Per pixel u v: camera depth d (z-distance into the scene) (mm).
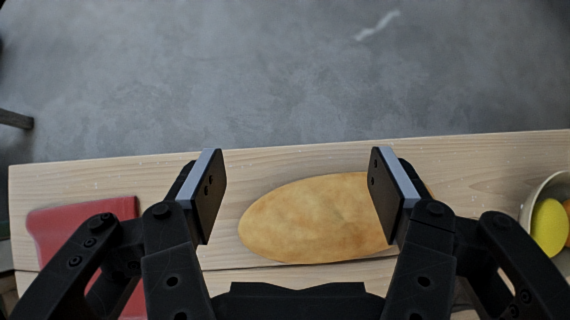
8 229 563
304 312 56
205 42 1169
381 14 1202
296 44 1178
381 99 1166
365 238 320
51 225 346
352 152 383
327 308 57
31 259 357
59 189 368
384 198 102
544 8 1241
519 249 65
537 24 1228
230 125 1140
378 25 1196
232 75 1159
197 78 1154
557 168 390
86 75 1143
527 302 56
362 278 369
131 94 1141
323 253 322
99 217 78
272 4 1192
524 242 67
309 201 320
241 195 374
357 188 323
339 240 312
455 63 1191
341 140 1146
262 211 330
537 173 388
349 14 1197
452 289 52
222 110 1144
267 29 1181
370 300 58
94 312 67
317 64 1172
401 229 89
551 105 1190
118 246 77
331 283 63
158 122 1133
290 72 1166
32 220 343
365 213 312
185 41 1167
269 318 55
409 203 87
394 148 385
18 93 1128
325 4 1198
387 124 1157
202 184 96
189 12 1180
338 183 330
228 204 373
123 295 79
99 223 76
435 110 1168
